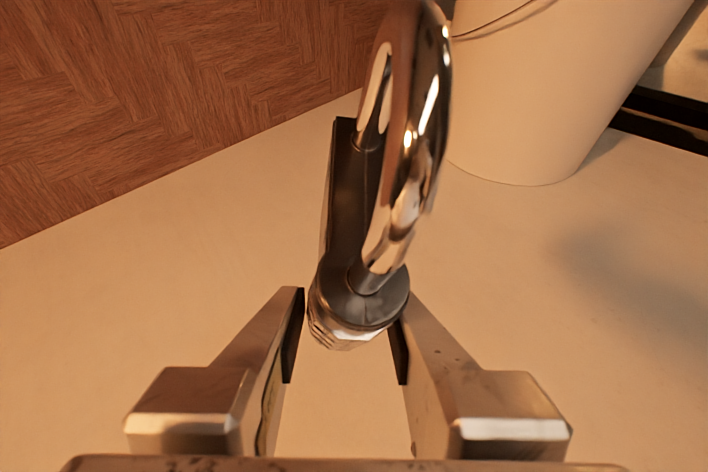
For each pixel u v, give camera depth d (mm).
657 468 272
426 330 73
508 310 375
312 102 717
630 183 542
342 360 334
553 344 347
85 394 311
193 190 527
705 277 408
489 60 439
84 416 298
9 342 347
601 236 457
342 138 78
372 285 57
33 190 433
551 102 431
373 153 78
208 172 561
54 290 393
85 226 469
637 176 555
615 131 661
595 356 338
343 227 69
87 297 386
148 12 427
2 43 349
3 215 423
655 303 382
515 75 427
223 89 554
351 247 68
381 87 60
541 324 363
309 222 476
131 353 339
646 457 277
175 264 421
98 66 418
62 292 391
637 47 383
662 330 358
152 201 508
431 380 51
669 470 271
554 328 360
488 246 444
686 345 346
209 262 423
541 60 402
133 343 347
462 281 403
